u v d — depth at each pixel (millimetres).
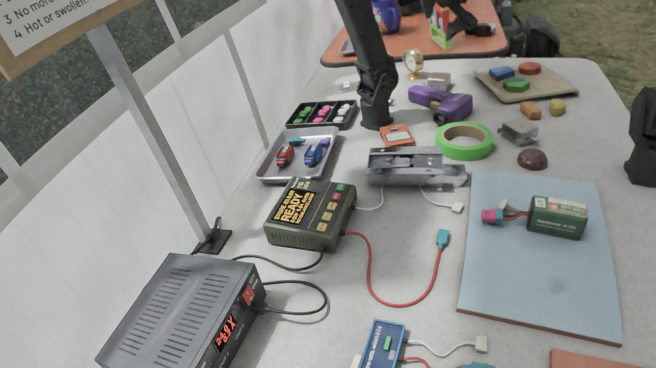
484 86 615
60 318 541
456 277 405
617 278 287
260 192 699
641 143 293
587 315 283
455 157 521
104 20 390
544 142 453
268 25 843
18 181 449
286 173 695
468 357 342
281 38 906
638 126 288
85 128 508
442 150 539
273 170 721
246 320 491
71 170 509
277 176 701
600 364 251
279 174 703
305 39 1028
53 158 481
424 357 368
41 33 336
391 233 497
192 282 508
